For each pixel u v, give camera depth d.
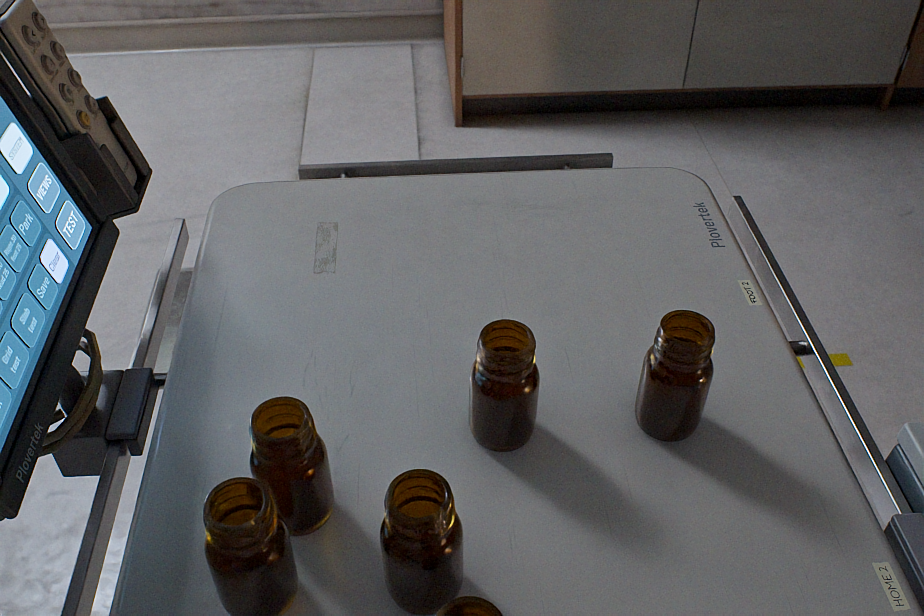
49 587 1.413
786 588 0.533
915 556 0.562
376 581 0.537
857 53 2.460
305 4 2.853
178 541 0.558
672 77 2.472
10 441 0.539
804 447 0.616
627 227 0.814
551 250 0.788
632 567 0.545
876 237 2.132
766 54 2.444
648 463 0.606
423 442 0.621
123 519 1.515
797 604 0.524
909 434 0.613
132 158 0.782
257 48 2.925
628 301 0.735
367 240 0.799
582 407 0.646
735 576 0.539
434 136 2.490
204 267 0.770
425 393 0.656
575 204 0.843
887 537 0.594
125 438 0.645
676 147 2.447
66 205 0.668
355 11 2.881
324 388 0.660
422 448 0.617
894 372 1.783
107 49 2.898
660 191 0.860
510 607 0.524
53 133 0.673
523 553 0.552
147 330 0.738
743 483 0.593
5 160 0.607
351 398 0.653
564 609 0.523
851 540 0.558
